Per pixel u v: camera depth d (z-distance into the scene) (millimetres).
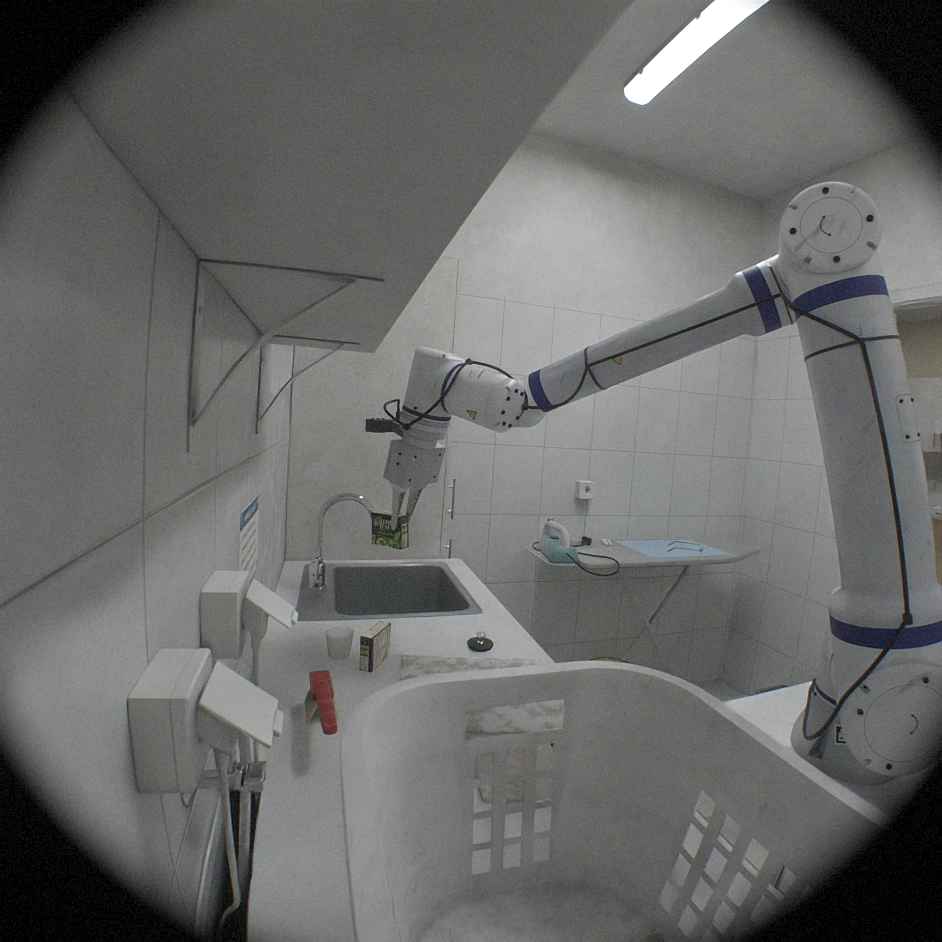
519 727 782
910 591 511
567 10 146
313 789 611
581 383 854
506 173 2155
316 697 742
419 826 435
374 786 382
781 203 2455
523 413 944
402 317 1684
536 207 2207
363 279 487
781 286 699
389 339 1678
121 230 272
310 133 232
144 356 332
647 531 2502
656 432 2471
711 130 1997
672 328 800
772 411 2519
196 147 243
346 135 233
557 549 1940
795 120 1816
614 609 2482
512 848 538
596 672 514
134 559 328
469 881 456
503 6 146
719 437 2588
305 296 582
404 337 1691
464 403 862
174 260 377
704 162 2269
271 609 559
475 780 468
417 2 146
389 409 1696
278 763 655
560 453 2328
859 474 546
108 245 257
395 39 165
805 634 2234
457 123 220
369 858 256
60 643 222
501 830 471
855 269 534
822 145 1950
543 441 2299
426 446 958
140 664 336
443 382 883
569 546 1960
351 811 292
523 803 480
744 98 1742
